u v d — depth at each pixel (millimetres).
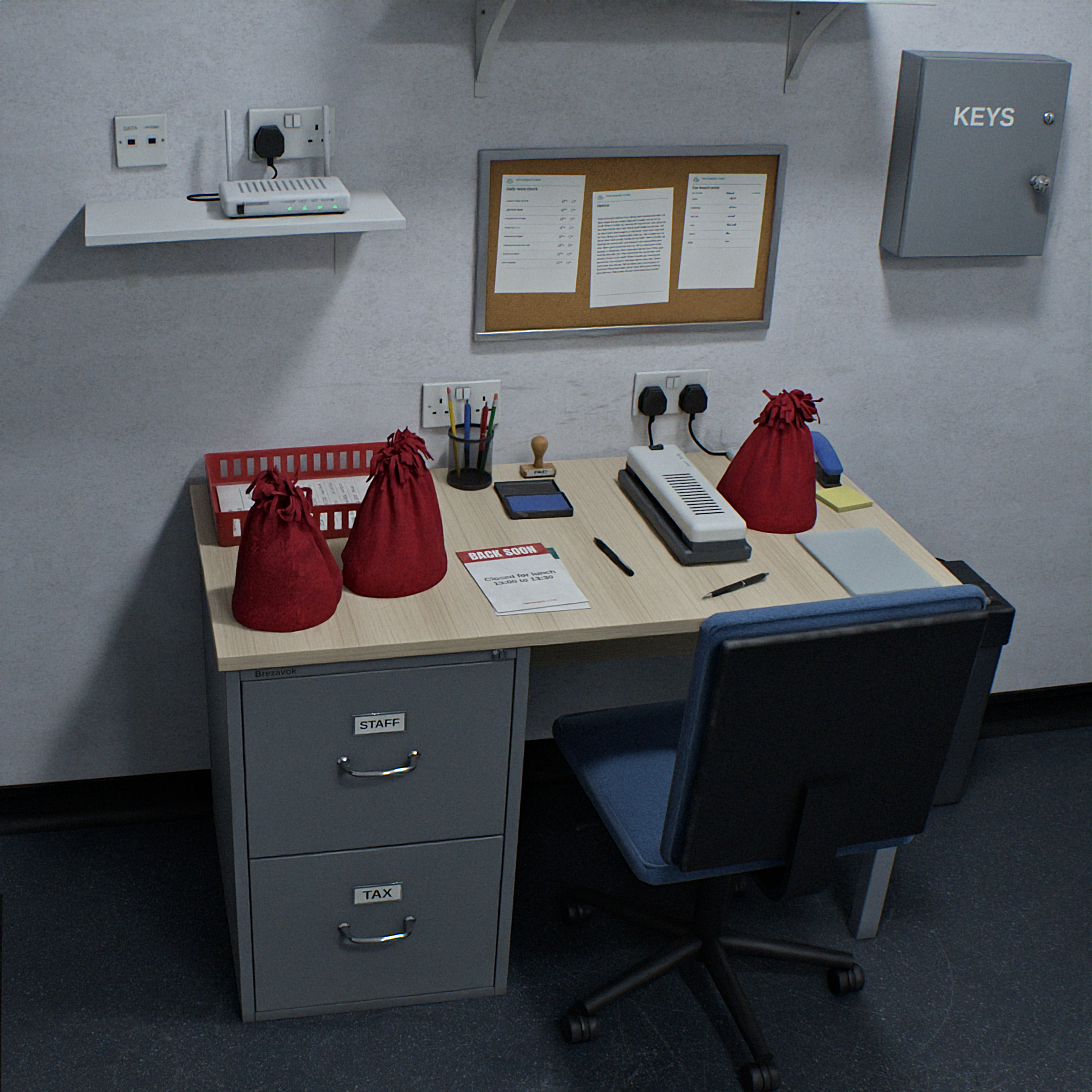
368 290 2611
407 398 2715
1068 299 2790
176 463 2715
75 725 2943
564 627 2237
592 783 2362
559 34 2443
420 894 2446
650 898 2796
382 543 2309
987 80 2472
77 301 2552
